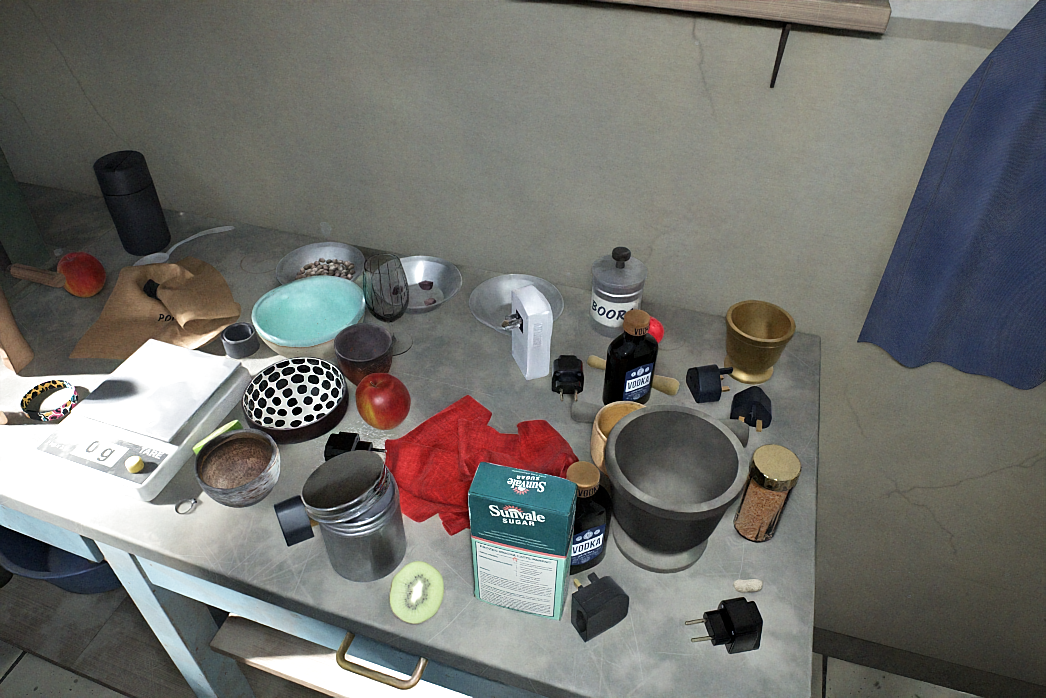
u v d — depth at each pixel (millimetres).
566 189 1054
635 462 781
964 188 818
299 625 840
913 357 963
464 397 957
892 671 1520
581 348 1037
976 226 834
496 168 1069
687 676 673
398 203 1166
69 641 1432
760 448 747
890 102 842
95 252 1222
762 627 711
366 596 735
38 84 1252
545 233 1112
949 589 1312
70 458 825
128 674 1383
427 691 1044
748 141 926
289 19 1023
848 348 1067
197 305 1052
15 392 956
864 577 1364
